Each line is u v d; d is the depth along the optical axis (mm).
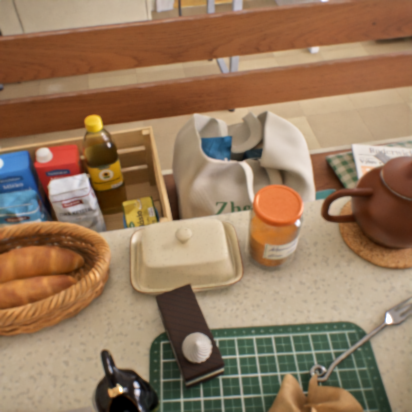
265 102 1183
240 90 1147
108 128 2062
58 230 667
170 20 1000
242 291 661
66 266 665
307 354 595
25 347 615
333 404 512
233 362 591
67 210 956
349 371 579
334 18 1059
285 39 1074
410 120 2045
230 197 991
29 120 1107
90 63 1035
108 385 481
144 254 643
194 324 582
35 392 576
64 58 1017
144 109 1138
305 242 715
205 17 1008
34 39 978
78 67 1037
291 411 510
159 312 625
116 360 600
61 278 639
